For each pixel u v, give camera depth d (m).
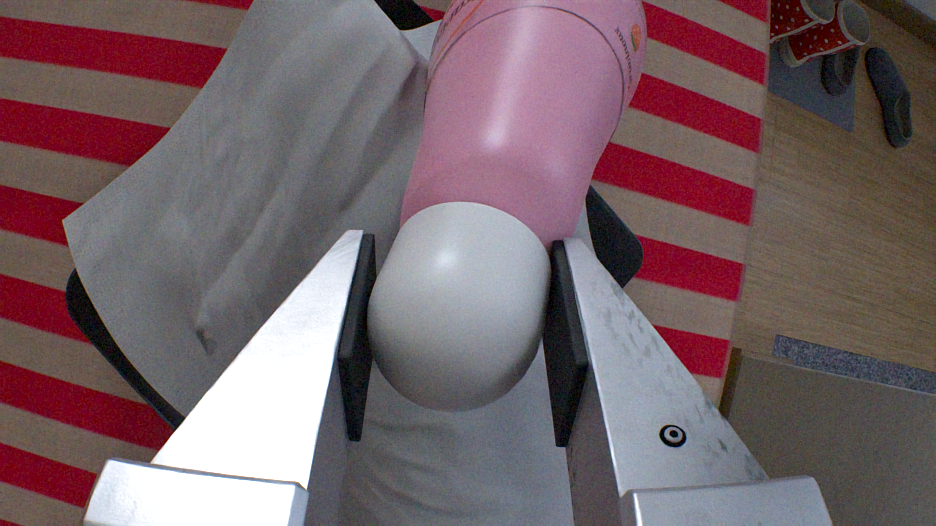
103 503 0.060
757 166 0.402
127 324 0.290
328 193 0.206
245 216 0.231
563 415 0.098
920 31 1.346
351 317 0.096
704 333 0.393
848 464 0.793
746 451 0.075
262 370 0.084
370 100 0.206
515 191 0.111
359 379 0.100
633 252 0.378
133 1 0.320
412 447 0.197
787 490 0.065
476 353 0.092
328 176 0.206
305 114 0.209
